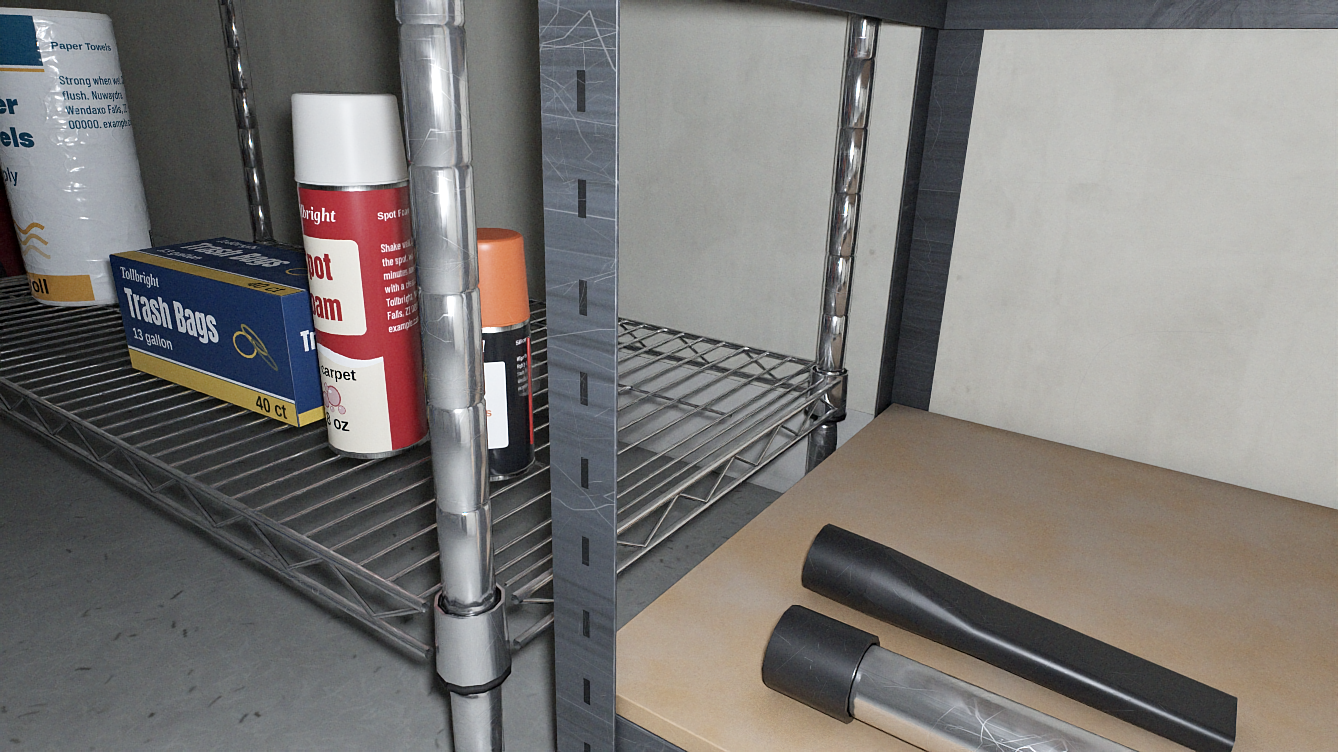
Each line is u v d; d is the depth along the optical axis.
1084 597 0.469
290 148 1.155
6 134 0.791
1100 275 0.626
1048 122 0.618
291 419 0.587
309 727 0.521
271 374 0.584
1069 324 0.648
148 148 1.375
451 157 0.321
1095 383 0.649
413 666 0.577
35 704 0.533
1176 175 0.582
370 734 0.517
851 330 0.754
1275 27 0.525
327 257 0.496
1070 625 0.445
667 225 0.835
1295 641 0.437
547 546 0.727
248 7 1.121
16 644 0.586
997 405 0.697
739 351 0.779
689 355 0.864
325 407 0.543
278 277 0.599
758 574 0.482
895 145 0.686
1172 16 0.553
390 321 0.518
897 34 0.661
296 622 0.618
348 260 0.495
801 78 0.715
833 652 0.364
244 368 0.599
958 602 0.417
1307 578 0.494
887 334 0.699
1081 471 0.622
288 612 0.629
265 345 0.577
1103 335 0.637
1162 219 0.594
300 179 0.487
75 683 0.552
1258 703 0.392
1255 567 0.504
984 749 0.330
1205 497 0.589
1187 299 0.599
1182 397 0.618
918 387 0.730
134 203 0.866
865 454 0.640
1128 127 0.590
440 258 0.333
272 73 1.131
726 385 0.844
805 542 0.516
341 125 0.471
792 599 0.460
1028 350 0.671
